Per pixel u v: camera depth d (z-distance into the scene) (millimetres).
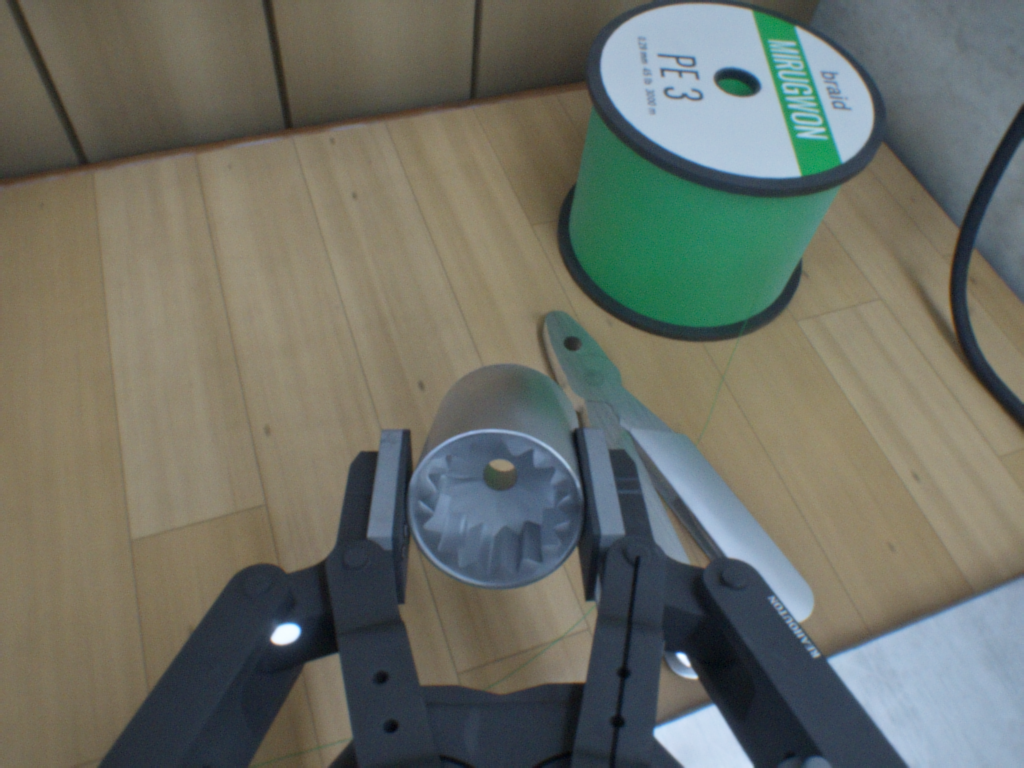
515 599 262
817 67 297
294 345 311
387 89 390
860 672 245
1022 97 337
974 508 295
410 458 195
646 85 282
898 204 385
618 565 158
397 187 364
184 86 351
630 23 303
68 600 250
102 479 274
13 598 249
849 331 338
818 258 360
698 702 248
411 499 179
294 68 363
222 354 306
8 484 270
